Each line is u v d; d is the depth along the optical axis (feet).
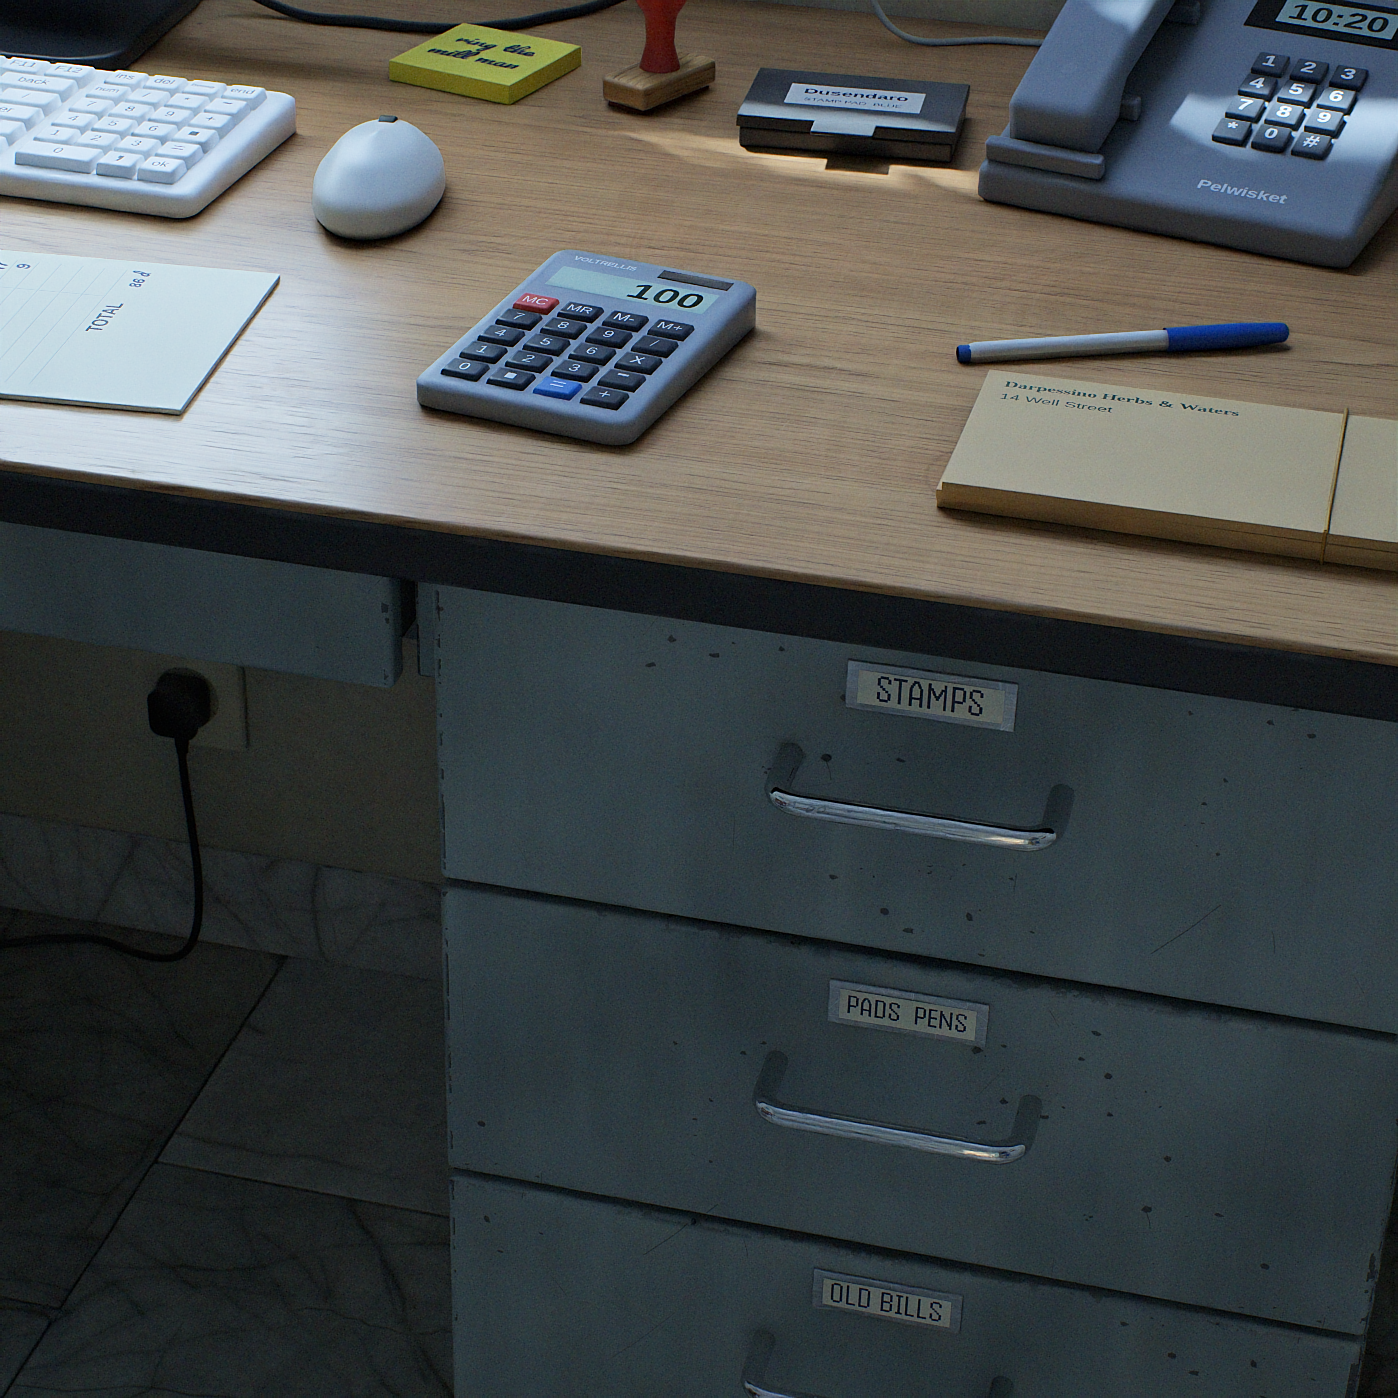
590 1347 4.551
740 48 5.435
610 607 3.789
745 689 3.891
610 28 5.517
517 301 4.255
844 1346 4.419
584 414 3.988
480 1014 4.278
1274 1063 3.975
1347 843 3.780
